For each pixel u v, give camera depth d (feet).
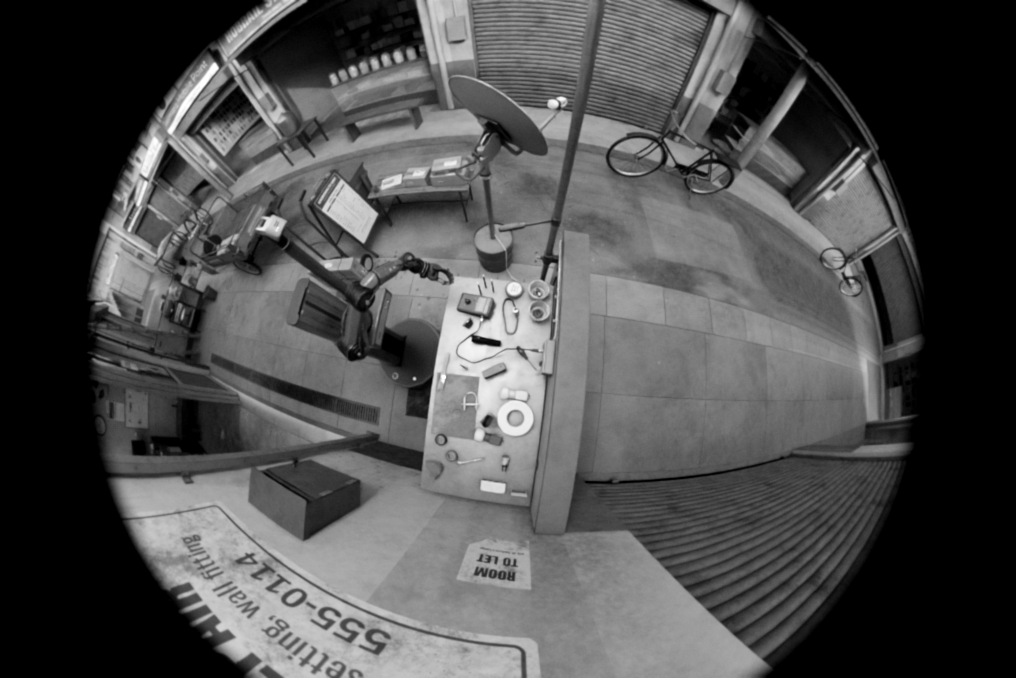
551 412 2.988
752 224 7.525
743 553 1.503
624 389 6.207
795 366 5.969
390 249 7.378
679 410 5.996
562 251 3.534
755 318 6.497
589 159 8.145
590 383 6.279
